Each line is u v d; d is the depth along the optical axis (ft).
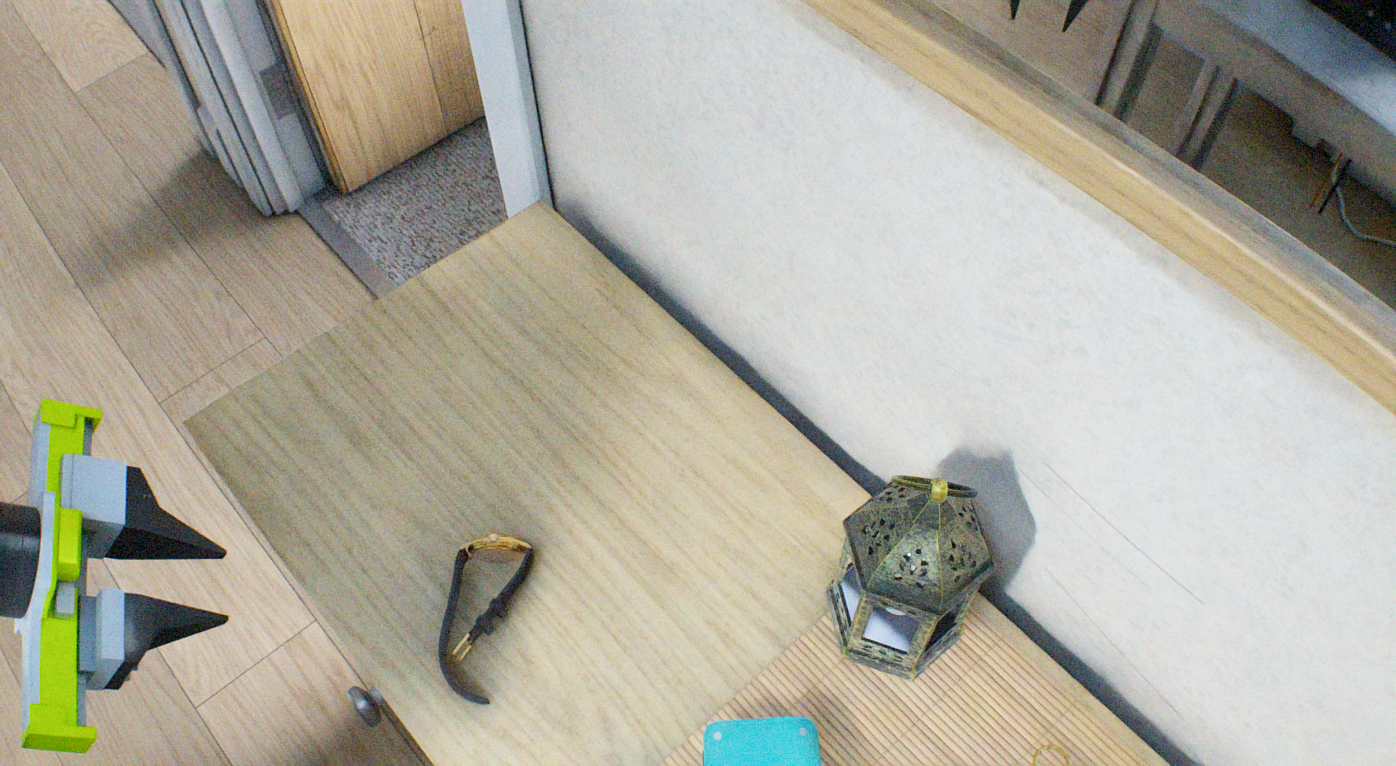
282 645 4.896
